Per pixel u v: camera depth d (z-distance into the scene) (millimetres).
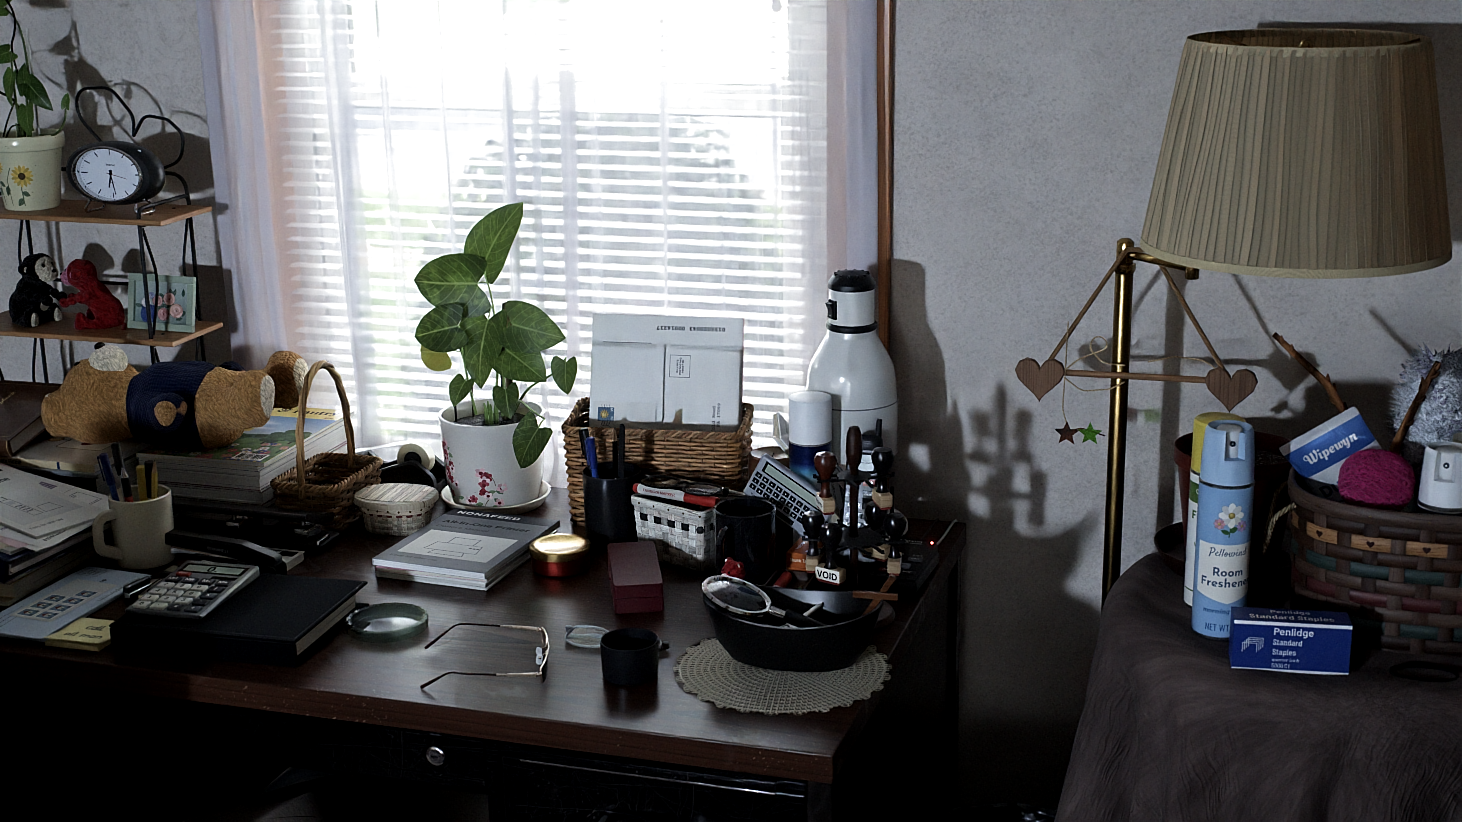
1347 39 2296
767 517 2419
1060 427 2649
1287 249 2091
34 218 2799
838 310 2497
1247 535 2139
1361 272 2085
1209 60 2141
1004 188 2584
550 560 2469
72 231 3060
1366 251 2084
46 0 2960
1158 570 2368
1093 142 2531
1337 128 2068
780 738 2009
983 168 2585
